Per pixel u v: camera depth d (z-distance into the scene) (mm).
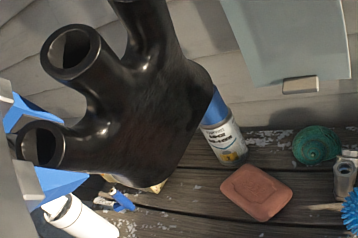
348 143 349
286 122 439
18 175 96
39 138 147
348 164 262
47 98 677
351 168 256
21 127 144
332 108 384
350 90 342
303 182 337
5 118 135
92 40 120
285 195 310
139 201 436
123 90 161
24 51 547
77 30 125
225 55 394
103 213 444
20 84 668
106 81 139
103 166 184
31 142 142
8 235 63
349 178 251
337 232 260
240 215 340
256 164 398
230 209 354
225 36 359
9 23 507
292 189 336
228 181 362
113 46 449
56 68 120
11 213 70
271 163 387
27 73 616
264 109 440
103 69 129
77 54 146
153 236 367
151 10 148
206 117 355
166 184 443
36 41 507
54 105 685
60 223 314
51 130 133
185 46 395
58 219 318
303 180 339
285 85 226
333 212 282
